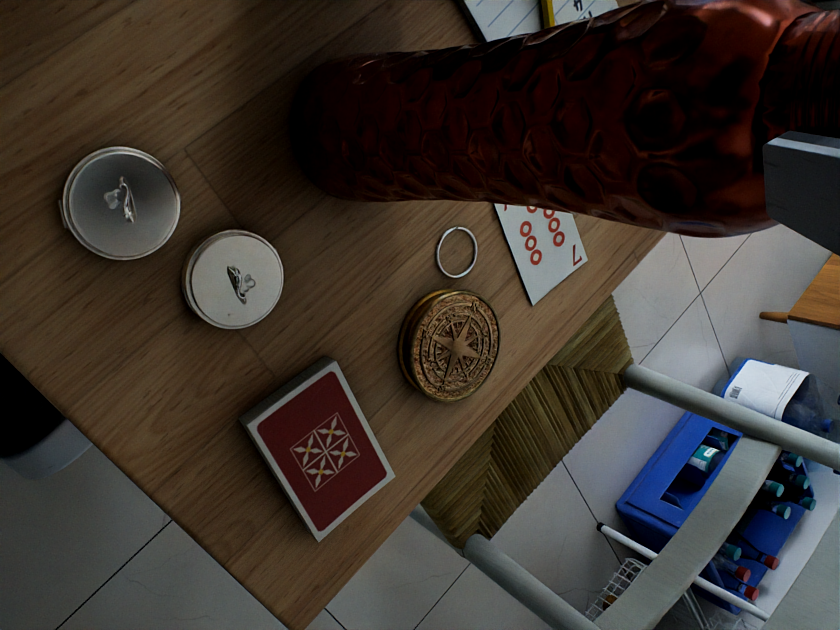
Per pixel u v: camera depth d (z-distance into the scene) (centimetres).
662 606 77.8
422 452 45.0
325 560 42.2
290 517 40.3
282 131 36.0
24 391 76.7
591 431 172.3
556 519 170.5
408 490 44.9
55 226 30.9
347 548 42.9
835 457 80.9
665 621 186.5
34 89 29.5
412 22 39.2
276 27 34.9
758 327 207.1
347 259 39.4
